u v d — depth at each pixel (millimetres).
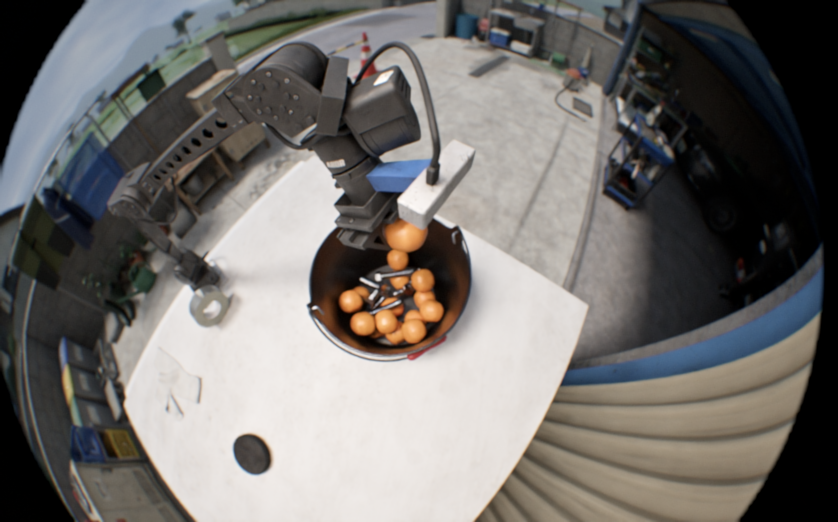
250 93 150
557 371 595
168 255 466
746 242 1249
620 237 1753
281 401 578
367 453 524
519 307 681
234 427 534
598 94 3129
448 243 560
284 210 851
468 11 3613
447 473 497
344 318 604
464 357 628
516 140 2262
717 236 1787
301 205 857
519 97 2719
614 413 424
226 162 2283
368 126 196
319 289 521
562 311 669
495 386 591
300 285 724
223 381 592
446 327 477
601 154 2253
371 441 539
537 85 2970
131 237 1586
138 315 1506
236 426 536
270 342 649
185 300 703
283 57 141
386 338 651
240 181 2113
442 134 2281
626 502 205
